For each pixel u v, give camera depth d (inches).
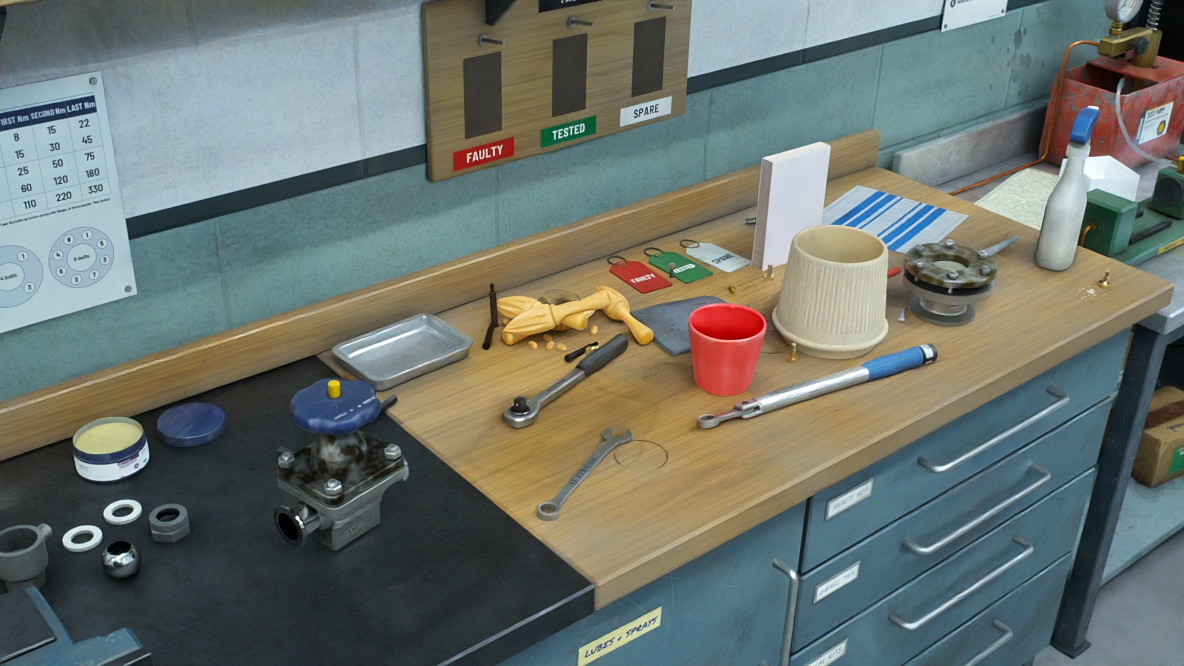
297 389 69.88
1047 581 93.36
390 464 57.36
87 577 56.23
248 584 56.09
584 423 67.67
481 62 73.49
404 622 54.25
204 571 56.76
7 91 58.20
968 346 75.72
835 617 74.91
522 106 76.67
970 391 71.60
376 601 55.34
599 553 58.48
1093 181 101.74
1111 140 106.64
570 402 69.41
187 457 64.17
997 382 73.14
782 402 68.85
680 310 77.91
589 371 71.10
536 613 54.93
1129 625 107.68
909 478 73.94
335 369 71.93
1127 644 105.69
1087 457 89.06
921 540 78.01
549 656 58.85
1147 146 110.61
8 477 62.38
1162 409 116.23
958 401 71.09
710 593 65.37
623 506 61.56
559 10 75.59
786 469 64.51
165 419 66.06
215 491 61.81
